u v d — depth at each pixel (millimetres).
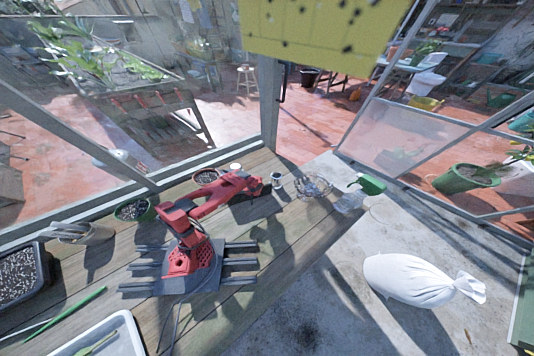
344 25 68
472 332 861
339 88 3366
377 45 65
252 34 101
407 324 877
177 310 346
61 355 292
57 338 314
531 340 749
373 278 923
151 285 362
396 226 1269
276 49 96
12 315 334
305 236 464
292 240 455
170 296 362
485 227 1278
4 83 243
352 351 803
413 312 912
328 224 491
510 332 860
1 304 311
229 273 396
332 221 498
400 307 926
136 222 480
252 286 379
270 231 471
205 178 527
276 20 85
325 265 1066
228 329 328
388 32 60
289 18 80
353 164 1755
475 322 889
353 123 1443
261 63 468
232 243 427
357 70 75
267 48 100
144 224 477
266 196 557
